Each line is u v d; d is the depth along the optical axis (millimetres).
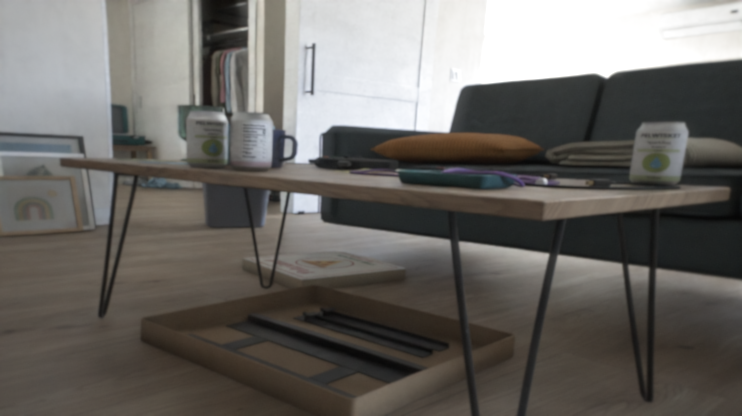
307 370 1097
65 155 2683
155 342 1201
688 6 6538
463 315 716
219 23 5626
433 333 1336
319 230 2955
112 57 5743
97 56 2789
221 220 2901
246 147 994
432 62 4195
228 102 5198
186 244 2419
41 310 1449
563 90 2186
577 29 7339
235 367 1041
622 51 7001
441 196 665
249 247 2395
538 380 1106
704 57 6458
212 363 1084
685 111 1900
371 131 2258
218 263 2056
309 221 3301
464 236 1814
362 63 3779
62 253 2156
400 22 3941
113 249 2261
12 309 1454
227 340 1249
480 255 2400
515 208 606
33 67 2631
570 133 2130
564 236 1595
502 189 753
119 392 996
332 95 3658
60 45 2686
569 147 1658
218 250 2305
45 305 1492
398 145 1952
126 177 5569
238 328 1323
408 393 968
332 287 1734
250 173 944
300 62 3454
